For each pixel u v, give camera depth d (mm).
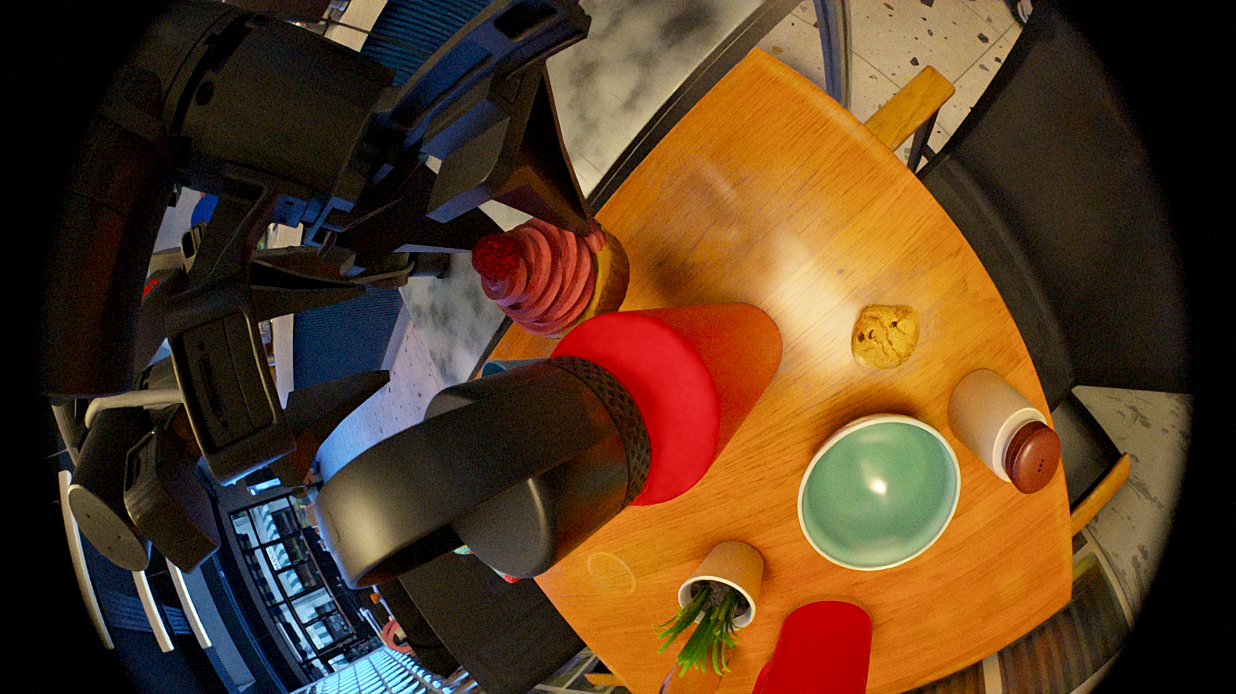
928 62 474
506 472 54
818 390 250
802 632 231
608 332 111
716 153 257
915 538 169
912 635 206
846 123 194
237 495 4415
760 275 260
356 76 56
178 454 67
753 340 174
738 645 323
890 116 226
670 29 267
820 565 263
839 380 240
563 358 98
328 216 77
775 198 240
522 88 65
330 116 55
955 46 385
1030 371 142
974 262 162
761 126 231
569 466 68
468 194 69
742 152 245
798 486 269
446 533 86
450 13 694
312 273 320
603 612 434
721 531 315
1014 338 149
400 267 436
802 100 207
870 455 220
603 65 318
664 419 98
